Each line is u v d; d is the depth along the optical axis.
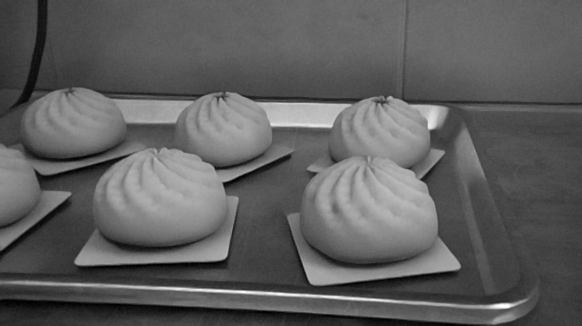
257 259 0.289
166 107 0.480
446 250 0.288
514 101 0.481
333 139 0.380
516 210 0.336
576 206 0.339
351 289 0.232
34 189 0.327
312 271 0.272
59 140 0.392
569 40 0.459
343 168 0.284
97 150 0.403
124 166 0.295
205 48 0.505
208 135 0.375
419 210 0.271
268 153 0.411
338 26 0.481
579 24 0.454
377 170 0.278
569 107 0.478
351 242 0.265
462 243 0.300
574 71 0.466
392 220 0.263
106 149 0.410
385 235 0.263
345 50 0.487
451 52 0.475
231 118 0.381
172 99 0.483
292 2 0.480
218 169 0.386
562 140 0.437
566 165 0.394
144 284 0.238
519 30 0.461
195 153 0.379
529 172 0.384
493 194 0.308
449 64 0.478
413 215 0.268
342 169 0.284
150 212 0.278
